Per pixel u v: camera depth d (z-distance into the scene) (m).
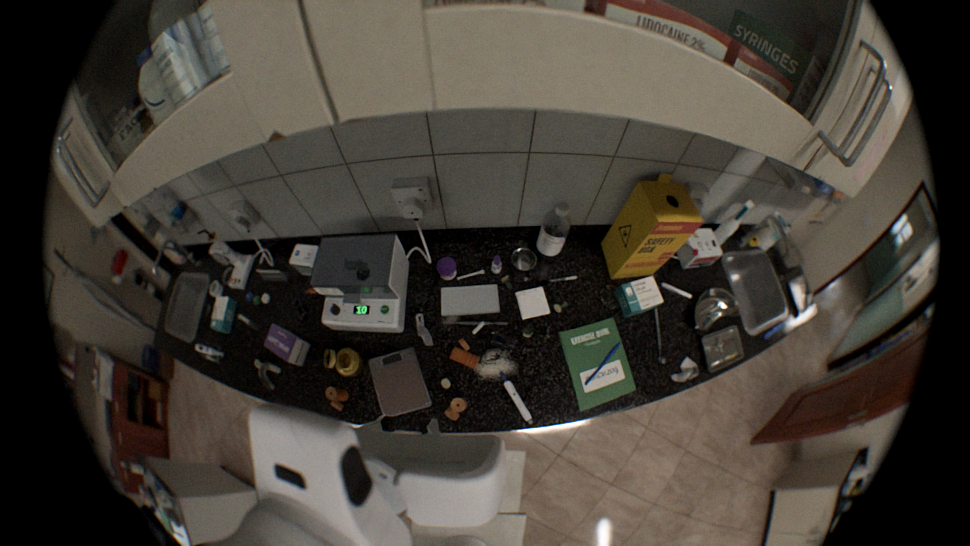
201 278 0.661
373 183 0.569
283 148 0.440
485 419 0.523
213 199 0.510
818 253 0.970
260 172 0.479
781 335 0.566
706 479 0.839
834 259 0.784
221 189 0.488
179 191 0.437
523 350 0.617
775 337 0.568
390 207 0.644
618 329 0.641
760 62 0.109
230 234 0.665
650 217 0.519
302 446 0.073
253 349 0.555
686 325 0.635
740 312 0.641
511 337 0.635
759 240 0.790
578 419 0.518
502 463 0.148
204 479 0.399
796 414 0.685
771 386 1.096
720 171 0.553
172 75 0.077
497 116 0.451
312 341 0.597
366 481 0.084
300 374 0.542
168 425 0.641
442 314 0.650
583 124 0.467
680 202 0.524
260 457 0.067
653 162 0.545
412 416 0.519
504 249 0.774
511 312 0.671
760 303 0.793
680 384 0.541
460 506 0.110
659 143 0.495
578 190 0.629
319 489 0.064
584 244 0.788
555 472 1.041
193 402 0.908
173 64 0.070
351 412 0.508
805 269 1.119
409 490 0.113
